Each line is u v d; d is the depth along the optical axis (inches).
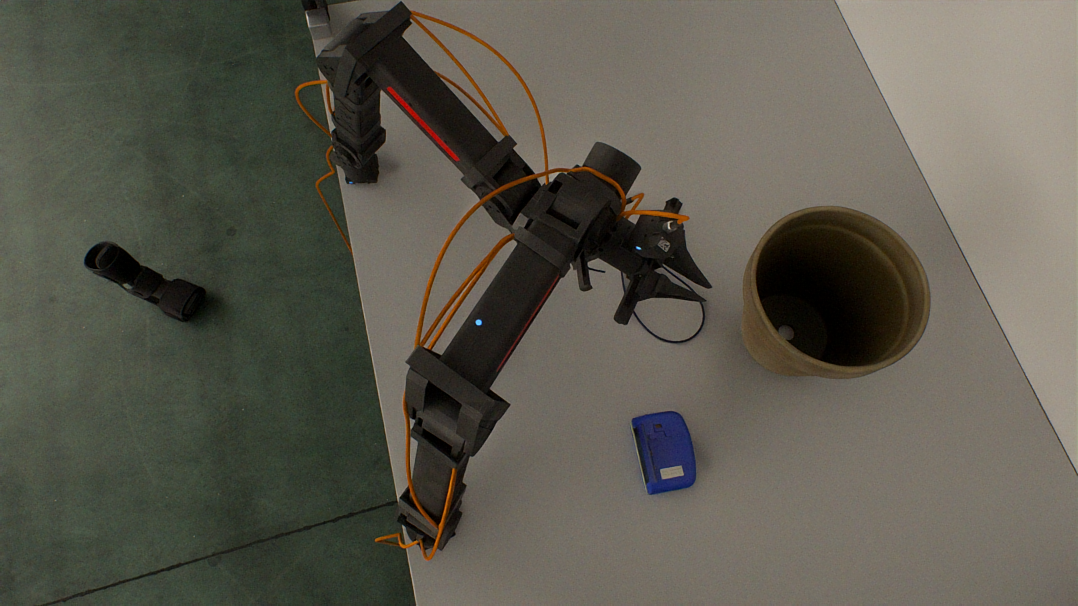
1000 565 40.99
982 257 46.34
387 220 47.42
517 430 42.74
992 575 40.79
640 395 43.77
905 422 43.75
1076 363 41.19
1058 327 41.82
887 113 51.84
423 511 32.44
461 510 41.00
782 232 40.21
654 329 45.33
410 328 44.79
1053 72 38.40
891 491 42.24
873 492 42.18
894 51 50.06
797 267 43.80
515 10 54.05
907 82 49.48
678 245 32.22
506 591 39.56
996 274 45.51
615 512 41.25
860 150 50.64
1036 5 38.51
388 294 45.55
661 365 44.50
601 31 53.62
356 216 47.44
